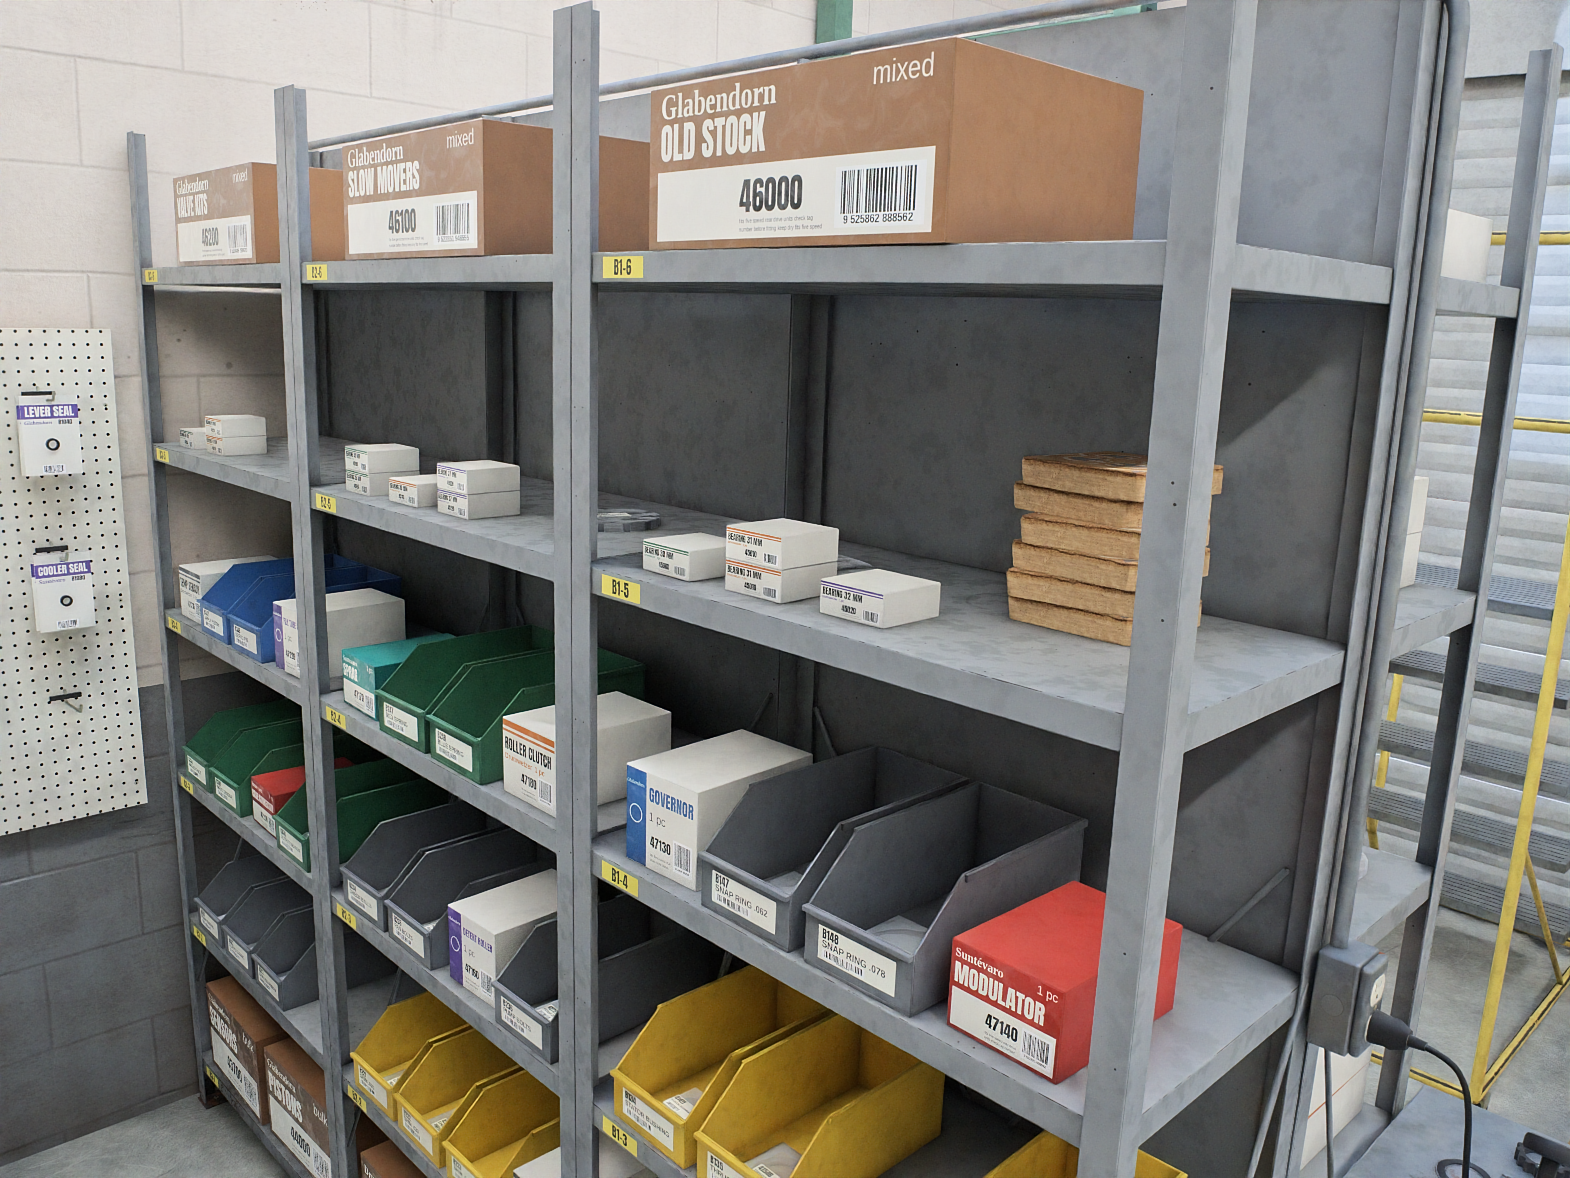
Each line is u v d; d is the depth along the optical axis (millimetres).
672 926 1877
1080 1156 1015
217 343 2593
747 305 1735
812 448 1664
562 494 1438
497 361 2180
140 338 2451
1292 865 1258
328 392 2732
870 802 1532
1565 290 3587
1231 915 1314
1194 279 852
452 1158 1902
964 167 1000
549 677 1899
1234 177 845
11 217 2286
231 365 2621
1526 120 1343
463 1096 2119
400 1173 2145
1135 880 946
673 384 1872
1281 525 1223
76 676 2484
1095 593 1155
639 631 2011
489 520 1708
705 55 3347
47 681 2447
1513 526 3749
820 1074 1561
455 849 2023
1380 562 1167
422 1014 2222
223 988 2707
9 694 2402
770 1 3471
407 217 1627
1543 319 3639
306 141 1880
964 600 1310
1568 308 3591
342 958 2167
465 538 1619
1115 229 1161
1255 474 1236
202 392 2589
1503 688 2901
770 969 1280
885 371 1569
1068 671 1052
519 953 1749
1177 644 903
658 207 1264
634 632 2021
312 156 2633
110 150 2384
